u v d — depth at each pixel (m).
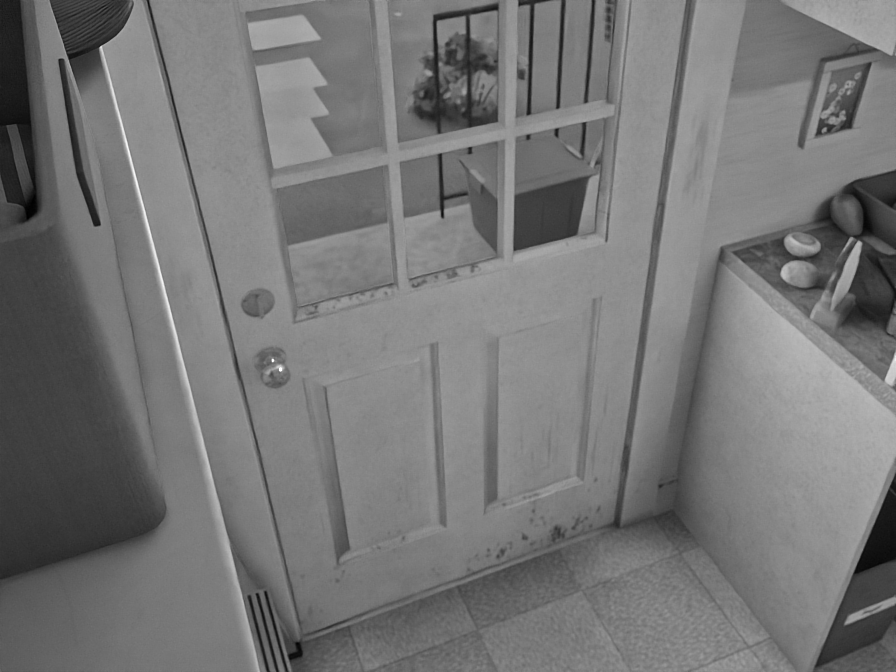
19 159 0.438
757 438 2.083
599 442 2.288
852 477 1.804
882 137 2.016
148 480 0.281
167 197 1.429
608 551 2.475
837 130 1.935
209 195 1.474
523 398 2.079
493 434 2.124
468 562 2.379
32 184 0.426
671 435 2.392
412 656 2.244
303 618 2.245
